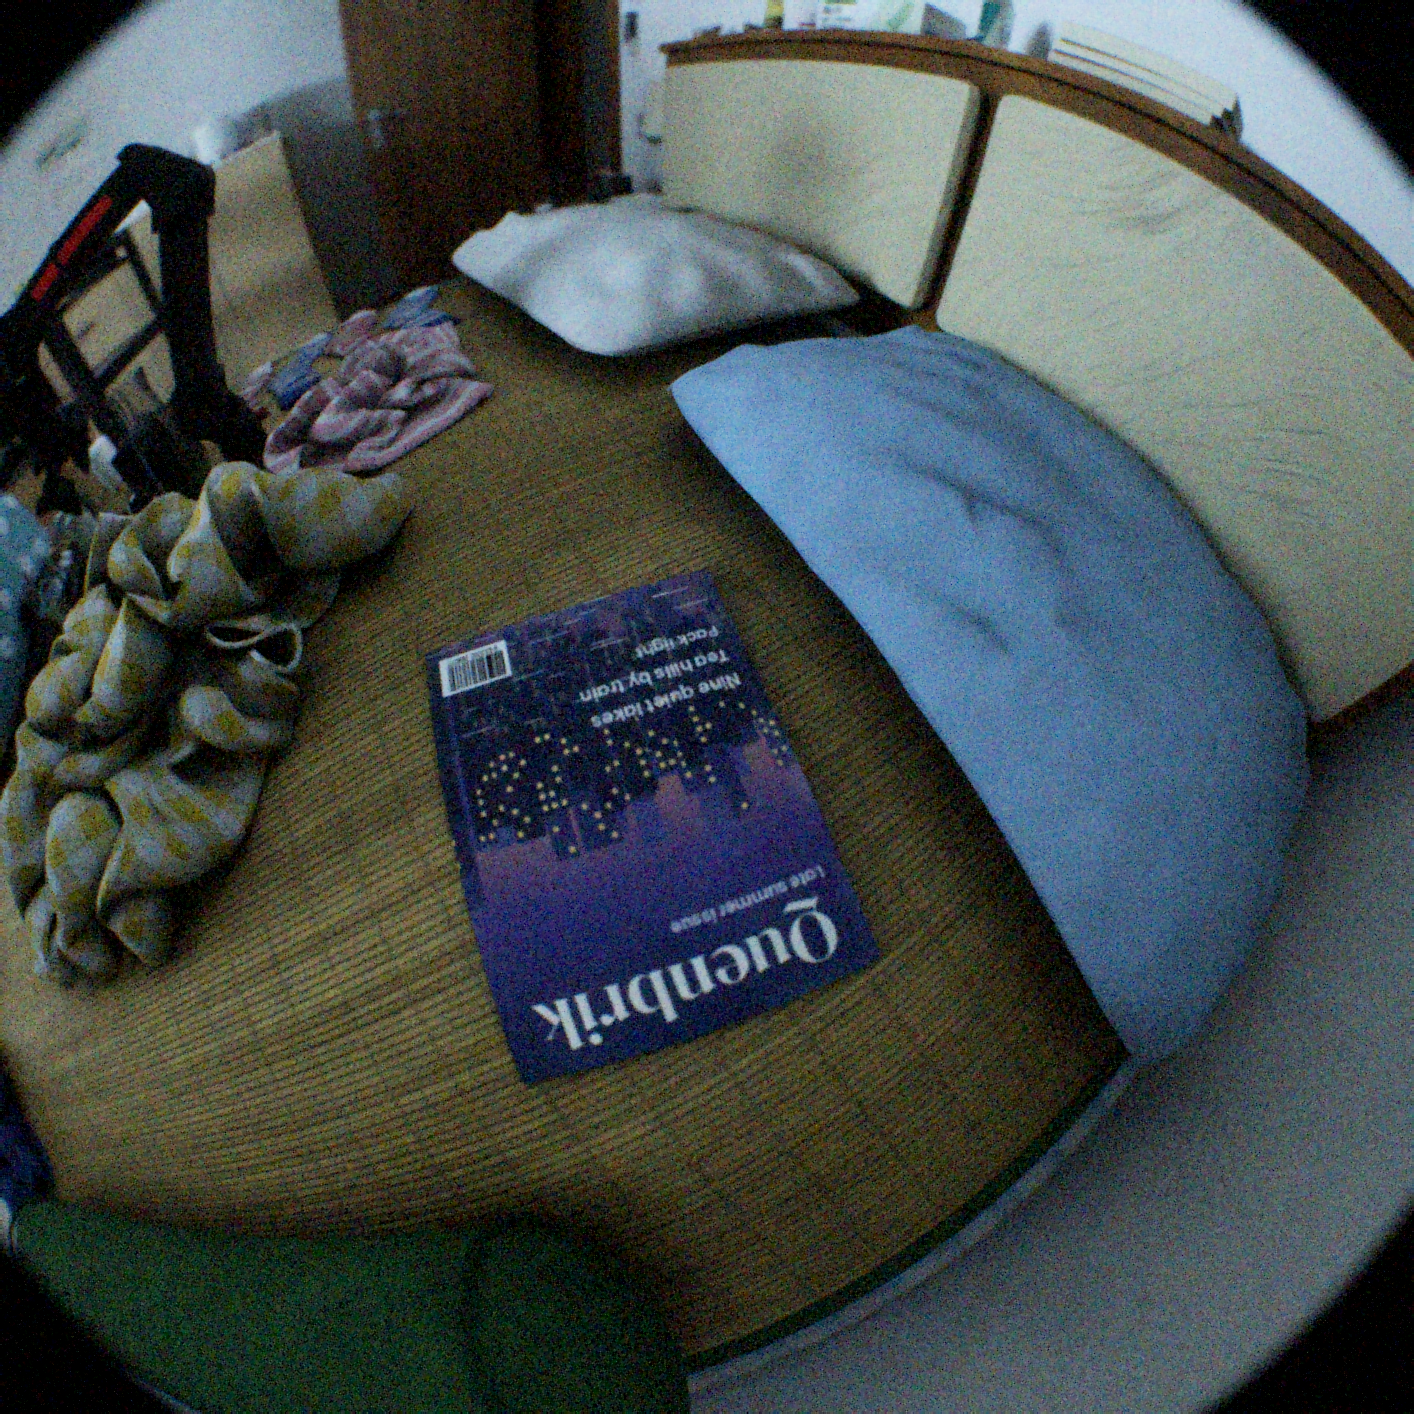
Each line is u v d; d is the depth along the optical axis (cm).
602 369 49.6
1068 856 20.1
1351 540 16.8
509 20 59.6
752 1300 15.0
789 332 56.0
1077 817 19.9
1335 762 26.7
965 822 28.8
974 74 20.7
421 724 30.5
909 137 32.0
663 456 42.3
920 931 25.9
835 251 54.2
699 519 38.8
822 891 26.5
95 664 21.5
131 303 65.4
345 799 28.0
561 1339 7.6
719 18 40.9
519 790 28.4
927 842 28.3
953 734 25.2
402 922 25.0
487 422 45.0
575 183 149.4
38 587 28.8
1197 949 15.8
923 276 47.2
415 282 146.3
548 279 44.6
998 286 39.1
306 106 61.5
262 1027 20.5
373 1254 10.0
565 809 28.1
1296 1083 9.2
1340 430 13.6
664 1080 22.1
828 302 50.2
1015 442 28.3
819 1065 22.6
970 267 40.2
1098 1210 15.0
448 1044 22.1
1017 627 23.5
